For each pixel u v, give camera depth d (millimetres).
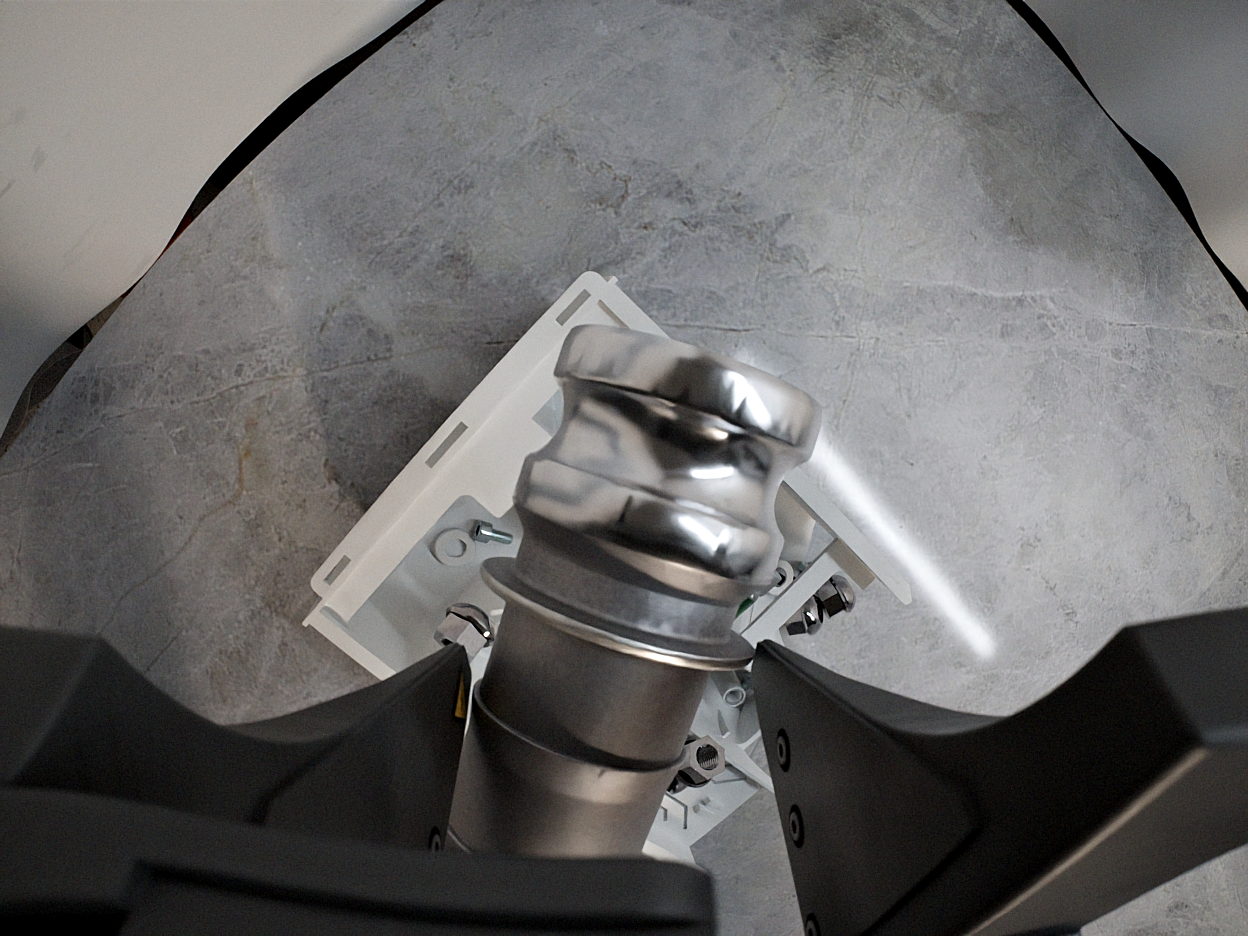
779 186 414
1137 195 440
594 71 406
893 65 423
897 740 79
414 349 394
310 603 386
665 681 134
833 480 413
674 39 410
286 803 63
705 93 411
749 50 414
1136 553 433
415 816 105
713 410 127
